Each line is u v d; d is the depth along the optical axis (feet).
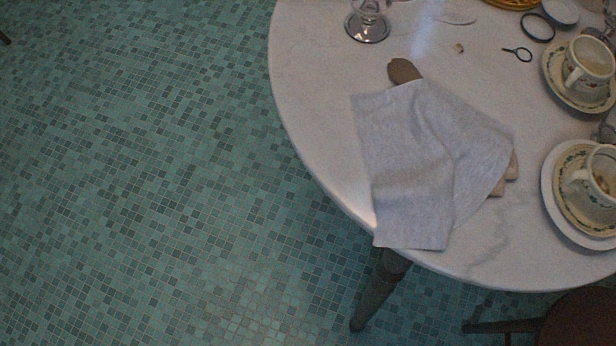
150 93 5.374
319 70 2.473
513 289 2.038
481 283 2.049
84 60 5.590
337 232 4.730
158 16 5.838
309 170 2.282
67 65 5.568
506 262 2.073
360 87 2.432
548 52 2.462
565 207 2.079
